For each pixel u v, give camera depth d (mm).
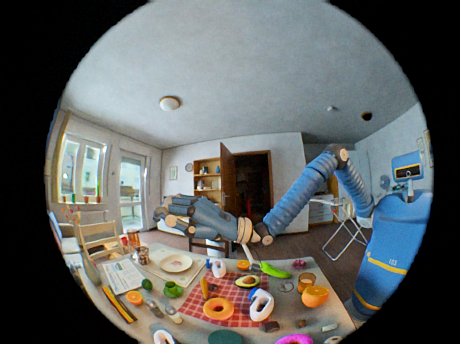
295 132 2576
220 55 791
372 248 237
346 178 354
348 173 338
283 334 97
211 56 791
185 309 208
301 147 2516
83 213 740
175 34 426
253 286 338
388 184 1431
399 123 715
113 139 1615
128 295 139
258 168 6983
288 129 2478
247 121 2169
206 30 472
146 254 440
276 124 2277
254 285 339
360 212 366
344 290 475
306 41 509
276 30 470
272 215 350
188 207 275
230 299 293
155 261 474
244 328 148
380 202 298
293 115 1906
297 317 156
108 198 1481
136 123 1661
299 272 409
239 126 2359
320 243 1687
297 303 224
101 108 842
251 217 4267
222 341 85
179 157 3136
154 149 2969
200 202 307
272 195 2532
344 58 499
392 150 1202
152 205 2779
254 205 6778
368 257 253
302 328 98
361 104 1108
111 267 240
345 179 359
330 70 771
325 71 817
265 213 4823
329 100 1319
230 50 738
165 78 941
